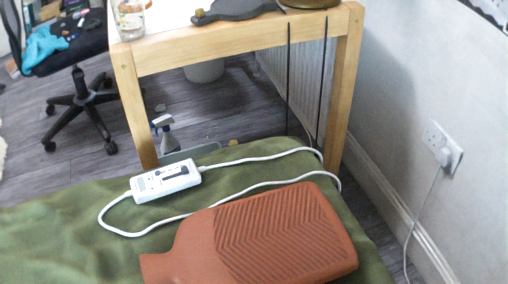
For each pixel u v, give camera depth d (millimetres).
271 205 640
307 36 857
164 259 562
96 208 690
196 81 1927
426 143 997
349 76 989
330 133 1145
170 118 1404
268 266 557
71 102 1671
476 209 857
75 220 665
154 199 708
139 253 628
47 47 1230
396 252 1220
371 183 1342
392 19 994
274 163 780
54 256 611
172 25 784
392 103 1122
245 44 813
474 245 883
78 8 2325
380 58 1113
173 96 1862
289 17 805
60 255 614
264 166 775
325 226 606
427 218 1084
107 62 2140
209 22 780
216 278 541
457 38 775
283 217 620
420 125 1017
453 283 980
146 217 680
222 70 1961
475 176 840
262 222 613
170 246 641
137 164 1532
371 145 1310
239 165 774
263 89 1888
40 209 673
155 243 643
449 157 902
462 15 729
